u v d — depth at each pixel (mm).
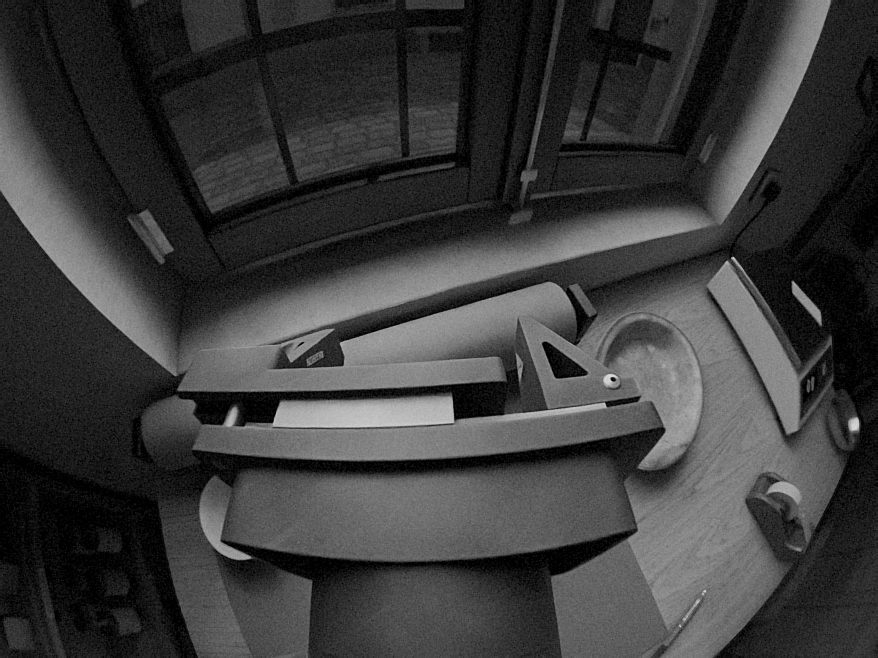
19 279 104
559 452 59
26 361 151
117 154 159
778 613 534
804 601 456
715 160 436
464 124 312
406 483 57
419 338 320
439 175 339
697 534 292
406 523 51
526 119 296
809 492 289
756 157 349
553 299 351
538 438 59
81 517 454
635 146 406
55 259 123
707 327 462
